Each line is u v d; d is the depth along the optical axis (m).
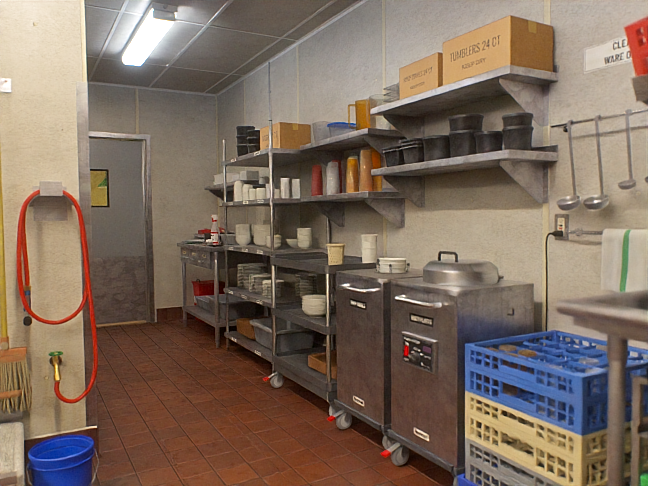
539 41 2.279
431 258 3.097
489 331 2.219
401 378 2.460
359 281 2.742
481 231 2.753
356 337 2.784
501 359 1.917
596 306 1.335
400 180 3.075
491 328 2.224
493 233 2.684
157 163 6.038
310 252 3.888
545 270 2.420
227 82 5.784
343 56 3.861
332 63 3.999
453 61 2.472
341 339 2.917
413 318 2.369
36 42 2.450
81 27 2.536
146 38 4.051
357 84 3.714
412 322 2.377
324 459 2.588
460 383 2.152
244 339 4.452
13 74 2.411
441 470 2.463
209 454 2.657
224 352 4.679
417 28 3.142
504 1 2.578
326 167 4.015
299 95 4.482
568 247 2.317
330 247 3.110
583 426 1.636
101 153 5.790
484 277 2.276
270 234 3.823
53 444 2.273
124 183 5.913
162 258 6.099
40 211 2.477
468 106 2.806
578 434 1.642
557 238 2.354
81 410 2.592
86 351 2.592
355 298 2.780
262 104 5.166
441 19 2.963
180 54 4.770
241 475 2.436
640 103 2.030
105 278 5.850
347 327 2.858
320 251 3.995
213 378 3.920
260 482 2.370
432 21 3.027
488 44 2.290
